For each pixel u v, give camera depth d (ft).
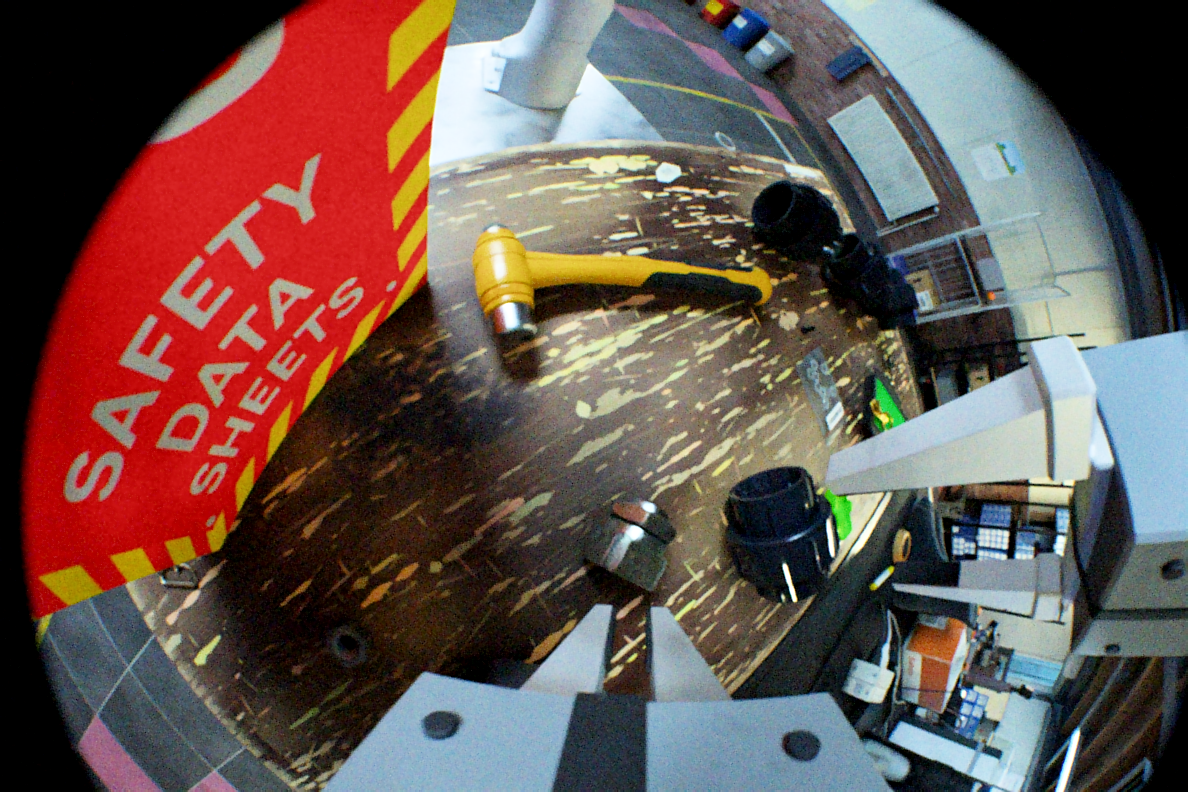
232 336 0.250
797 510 0.885
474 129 0.989
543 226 0.800
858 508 1.605
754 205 1.075
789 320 1.279
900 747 1.796
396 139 0.231
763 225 1.054
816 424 1.378
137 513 0.192
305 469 0.600
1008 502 8.269
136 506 0.187
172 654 0.387
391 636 0.710
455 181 0.663
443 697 0.179
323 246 0.297
